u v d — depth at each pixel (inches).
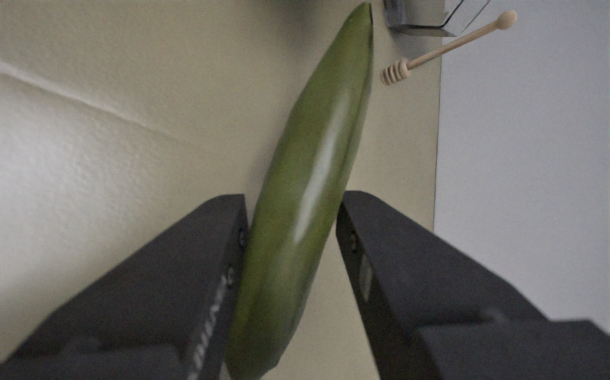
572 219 8.86
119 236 4.23
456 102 13.37
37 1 3.77
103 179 4.14
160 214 4.65
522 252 9.65
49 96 3.79
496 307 2.16
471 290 2.32
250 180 5.93
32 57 3.70
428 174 12.54
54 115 3.81
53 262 3.69
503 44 12.32
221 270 2.71
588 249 8.38
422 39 13.19
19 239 3.49
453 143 12.89
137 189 4.44
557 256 8.89
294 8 7.26
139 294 2.28
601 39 9.57
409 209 10.99
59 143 3.82
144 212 4.49
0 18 3.52
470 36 7.82
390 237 3.07
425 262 2.67
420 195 11.79
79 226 3.91
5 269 3.39
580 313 8.14
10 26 3.57
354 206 3.79
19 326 3.44
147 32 4.71
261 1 6.50
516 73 11.52
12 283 3.42
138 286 2.36
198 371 1.98
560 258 8.82
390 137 10.34
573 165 9.22
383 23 10.60
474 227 11.13
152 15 4.79
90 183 4.03
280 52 6.80
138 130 4.51
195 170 5.12
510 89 11.53
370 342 2.75
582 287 8.26
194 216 3.53
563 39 10.50
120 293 2.29
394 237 3.07
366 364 8.31
